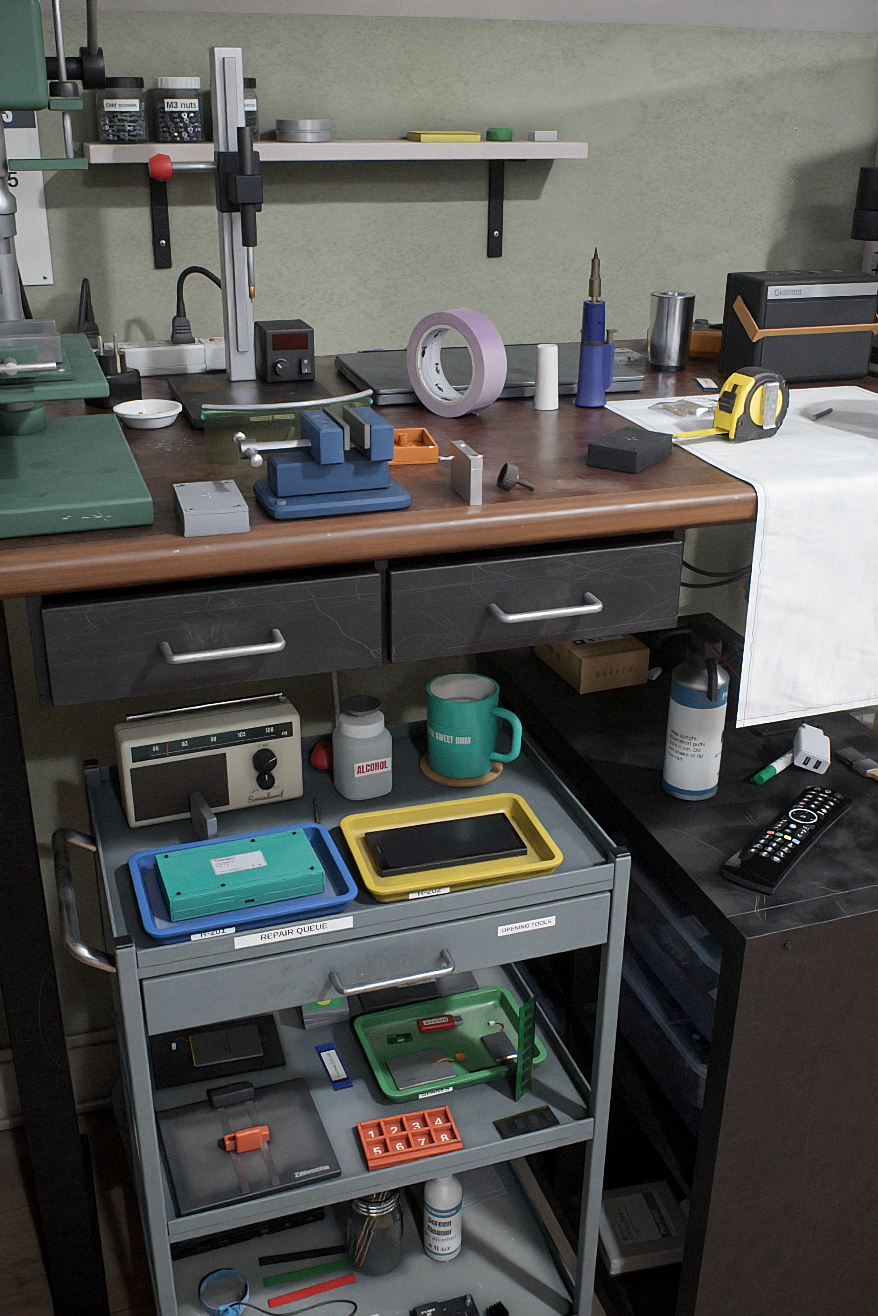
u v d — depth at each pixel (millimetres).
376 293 1718
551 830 1357
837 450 1251
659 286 1845
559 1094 1460
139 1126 1204
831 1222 1475
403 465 1188
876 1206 1492
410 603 1080
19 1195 1906
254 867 1232
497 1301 1570
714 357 1661
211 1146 1369
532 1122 1416
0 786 1346
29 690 1780
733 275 1515
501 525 1062
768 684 1213
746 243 1862
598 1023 1357
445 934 1231
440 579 1081
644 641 1909
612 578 1135
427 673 1974
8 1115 2029
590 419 1360
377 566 1073
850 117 1836
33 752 1818
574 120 1711
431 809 1356
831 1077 1370
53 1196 1581
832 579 1189
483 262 1748
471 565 1085
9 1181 1930
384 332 1743
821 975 1300
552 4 1625
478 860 1290
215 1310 1535
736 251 1862
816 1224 1467
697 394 1477
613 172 1757
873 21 1775
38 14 920
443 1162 1353
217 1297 1570
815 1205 1452
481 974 1658
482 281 1758
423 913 1214
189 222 1607
